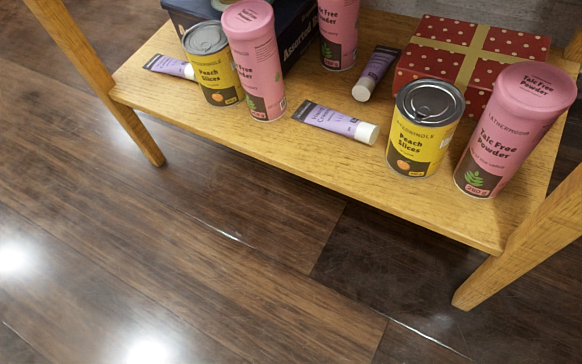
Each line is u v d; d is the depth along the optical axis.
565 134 0.740
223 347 0.639
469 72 0.496
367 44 0.638
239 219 0.764
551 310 0.606
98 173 0.874
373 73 0.565
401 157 0.466
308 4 0.575
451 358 0.588
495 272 0.461
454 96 0.421
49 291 0.733
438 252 0.678
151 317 0.681
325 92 0.592
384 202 0.479
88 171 0.881
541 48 0.503
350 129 0.519
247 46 0.452
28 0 0.506
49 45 1.171
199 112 0.603
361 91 0.554
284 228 0.741
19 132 0.981
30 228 0.817
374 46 0.633
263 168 0.823
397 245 0.695
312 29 0.626
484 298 0.539
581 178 0.291
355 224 0.727
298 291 0.673
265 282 0.689
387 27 0.654
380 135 0.535
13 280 0.755
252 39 0.444
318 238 0.721
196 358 0.635
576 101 0.675
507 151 0.380
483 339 0.596
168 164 0.862
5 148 0.956
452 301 0.620
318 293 0.666
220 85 0.559
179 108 0.614
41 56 1.146
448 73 0.500
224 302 0.679
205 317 0.669
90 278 0.737
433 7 0.689
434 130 0.404
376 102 0.568
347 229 0.723
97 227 0.797
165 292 0.702
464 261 0.664
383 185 0.492
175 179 0.838
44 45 1.175
